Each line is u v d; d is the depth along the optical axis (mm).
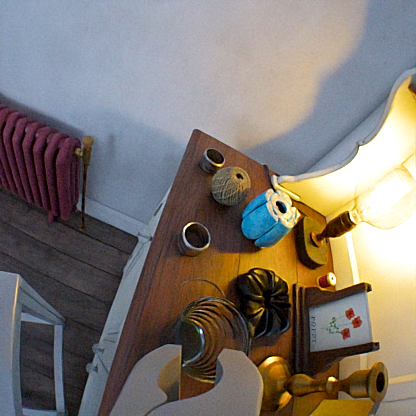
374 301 348
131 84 668
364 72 492
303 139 706
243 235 405
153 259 312
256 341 305
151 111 735
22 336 800
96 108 755
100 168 998
